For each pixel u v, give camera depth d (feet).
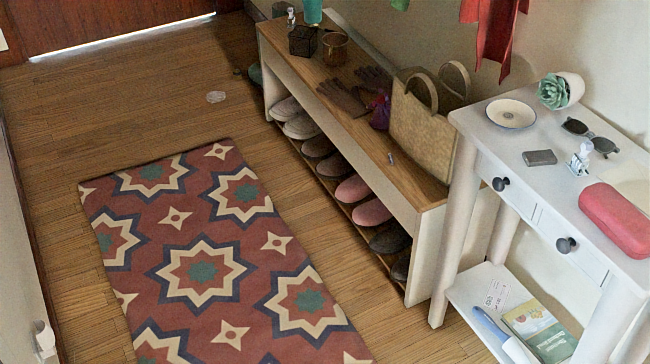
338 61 6.962
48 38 9.772
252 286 6.643
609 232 3.656
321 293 6.574
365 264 6.899
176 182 7.797
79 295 6.588
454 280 5.925
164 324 6.292
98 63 9.788
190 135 8.510
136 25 10.330
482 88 5.760
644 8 3.987
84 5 9.719
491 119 4.416
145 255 6.940
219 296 6.555
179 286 6.638
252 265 6.845
